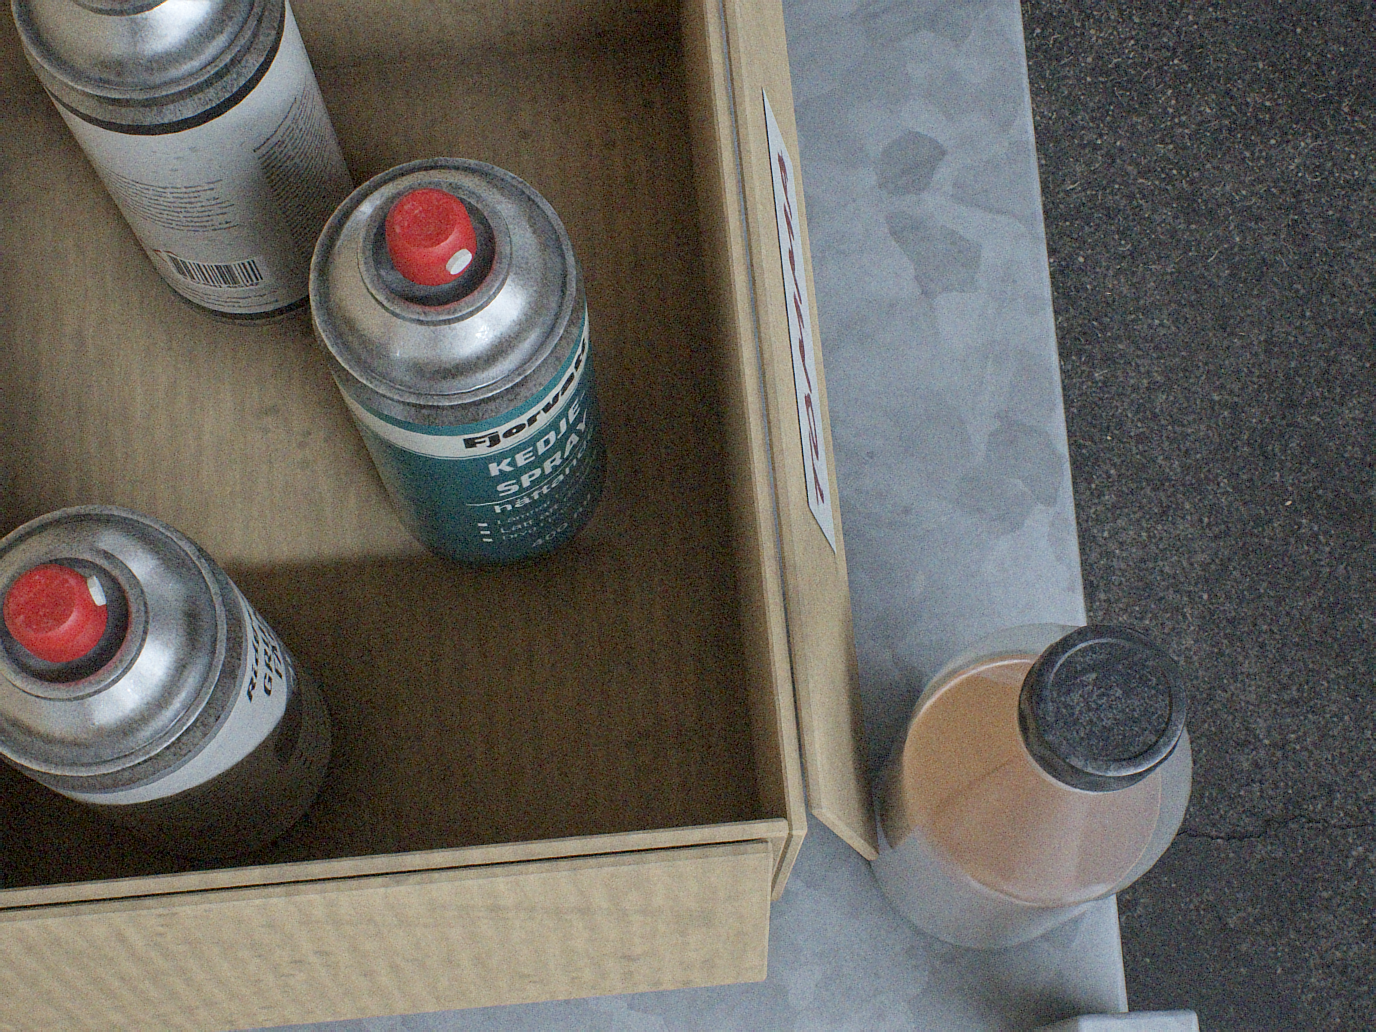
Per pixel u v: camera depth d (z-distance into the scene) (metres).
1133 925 2.190
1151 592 2.278
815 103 0.698
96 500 0.660
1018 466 0.667
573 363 0.534
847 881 0.634
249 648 0.513
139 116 0.538
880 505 0.664
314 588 0.653
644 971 0.560
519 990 0.566
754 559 0.531
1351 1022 2.165
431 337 0.499
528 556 0.645
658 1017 0.624
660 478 0.662
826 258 0.684
